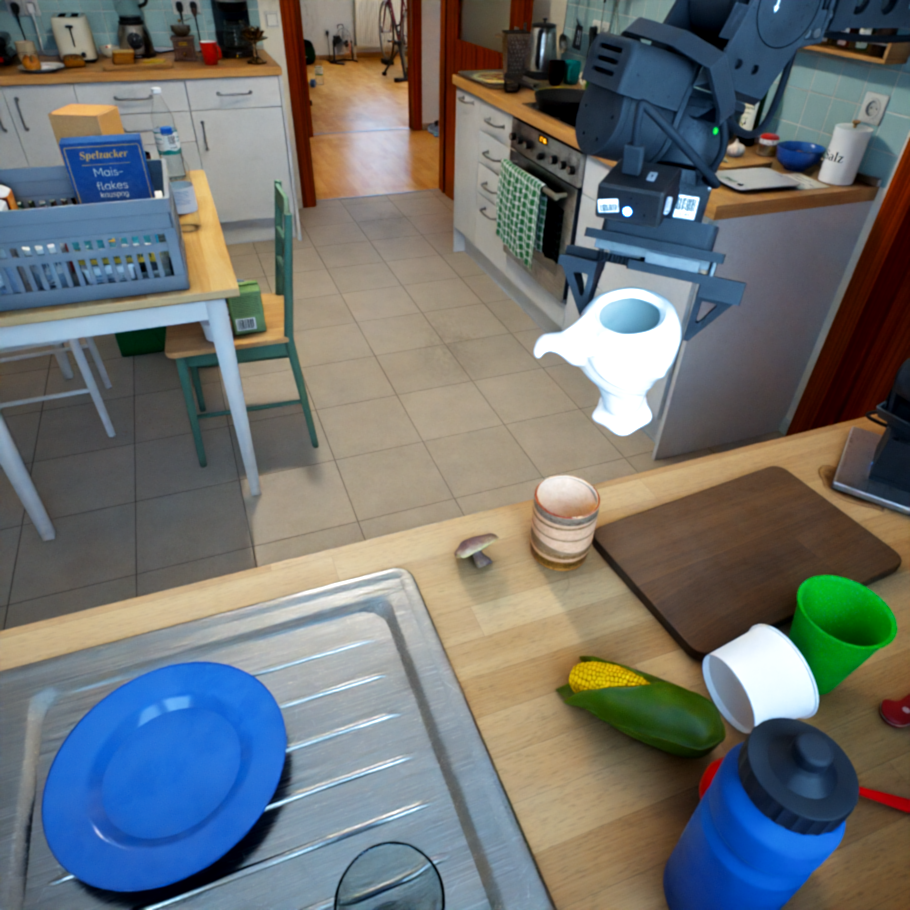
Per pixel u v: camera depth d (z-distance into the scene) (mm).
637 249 517
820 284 2175
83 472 2292
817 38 461
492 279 3607
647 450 2460
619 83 440
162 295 1689
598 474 2346
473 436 2503
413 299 3398
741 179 1979
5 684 652
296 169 4283
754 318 2159
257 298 2087
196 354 2068
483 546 755
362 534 2091
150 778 584
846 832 566
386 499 2220
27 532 2065
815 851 390
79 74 3133
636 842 555
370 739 624
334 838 553
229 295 1739
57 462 2330
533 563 795
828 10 452
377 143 5753
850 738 632
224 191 3674
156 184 1858
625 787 591
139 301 1668
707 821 449
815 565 781
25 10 3375
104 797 570
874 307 2153
